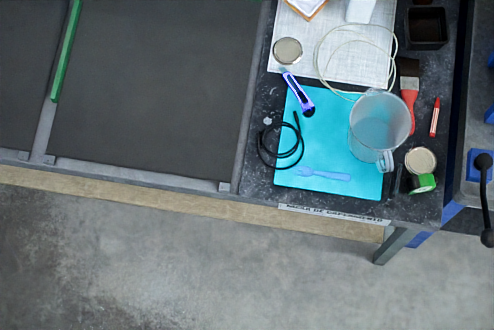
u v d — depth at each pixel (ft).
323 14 7.101
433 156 6.684
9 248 9.048
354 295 8.888
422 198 6.595
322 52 6.986
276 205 6.714
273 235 9.095
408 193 6.524
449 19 7.095
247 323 8.795
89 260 9.007
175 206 8.565
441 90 6.887
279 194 6.605
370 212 6.559
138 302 8.864
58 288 8.911
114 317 8.814
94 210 9.183
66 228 9.119
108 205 9.201
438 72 6.939
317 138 6.739
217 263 8.997
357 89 6.890
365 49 7.000
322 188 6.606
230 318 8.811
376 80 6.911
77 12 7.064
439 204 6.579
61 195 9.237
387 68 6.944
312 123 6.780
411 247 9.016
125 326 8.784
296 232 9.105
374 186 6.611
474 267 8.983
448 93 6.879
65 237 9.087
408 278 8.945
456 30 7.062
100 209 9.187
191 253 9.032
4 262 8.999
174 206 8.565
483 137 6.875
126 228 9.119
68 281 8.935
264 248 9.049
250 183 6.634
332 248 9.049
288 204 6.601
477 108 6.956
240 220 8.519
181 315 8.821
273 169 6.670
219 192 6.645
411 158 6.682
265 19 7.130
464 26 7.412
